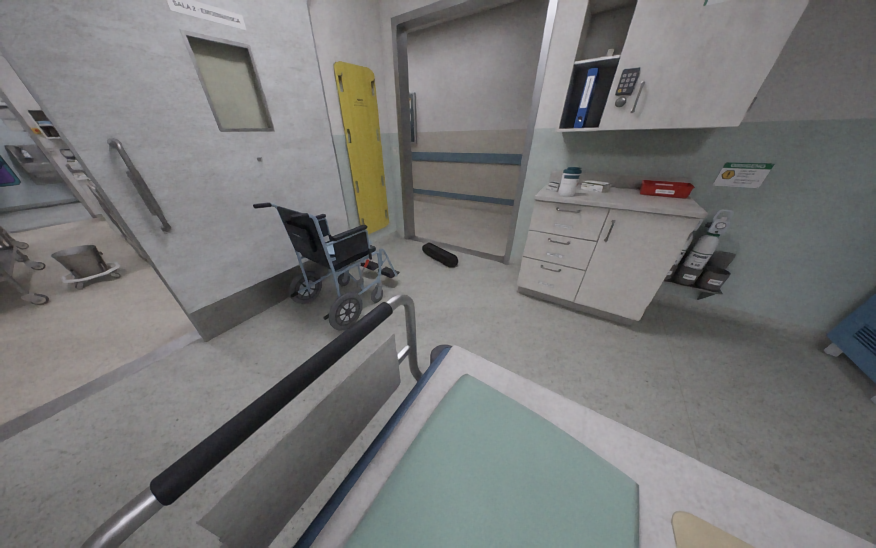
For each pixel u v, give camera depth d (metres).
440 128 4.257
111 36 1.113
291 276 2.184
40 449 1.178
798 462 1.051
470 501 0.343
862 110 1.191
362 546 0.306
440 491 0.351
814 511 0.918
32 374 1.563
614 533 0.312
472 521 0.326
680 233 1.360
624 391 1.354
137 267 2.844
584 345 1.646
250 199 1.753
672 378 1.415
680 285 1.747
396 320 1.917
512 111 3.539
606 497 0.344
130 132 1.232
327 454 0.416
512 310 1.985
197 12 1.305
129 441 1.198
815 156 1.318
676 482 0.369
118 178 1.240
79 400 1.395
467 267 2.628
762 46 1.096
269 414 0.293
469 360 0.573
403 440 0.430
